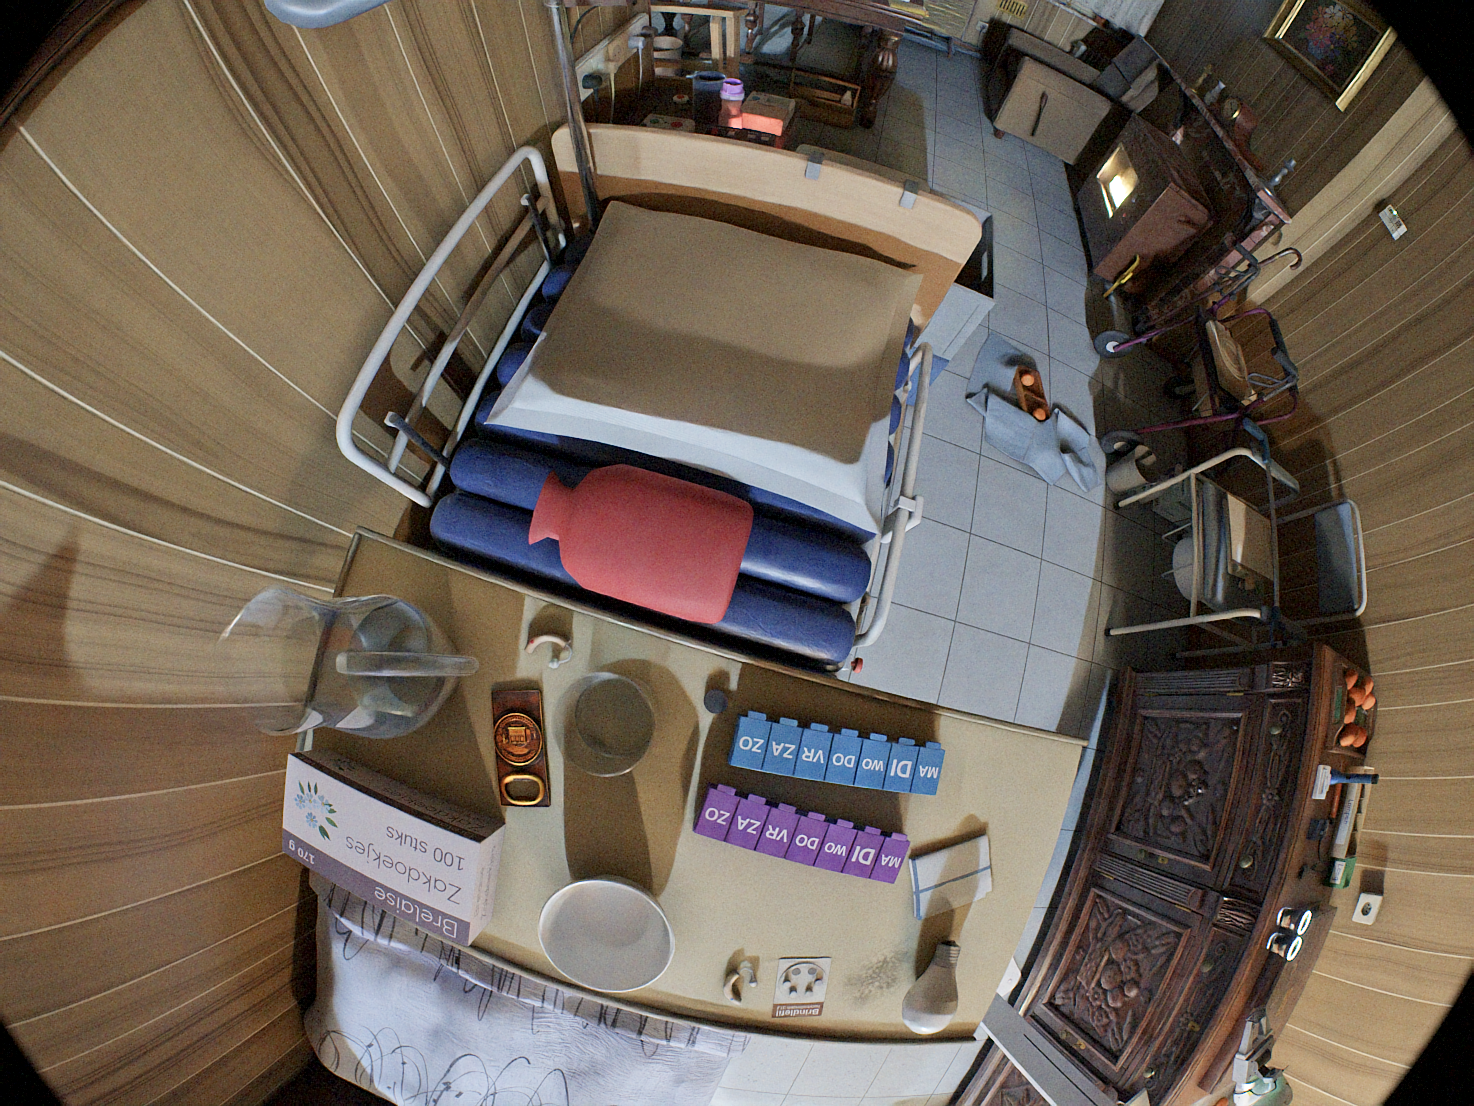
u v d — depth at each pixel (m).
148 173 0.162
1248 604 1.050
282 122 0.284
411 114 0.463
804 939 0.399
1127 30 1.475
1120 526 1.602
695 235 0.786
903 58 2.302
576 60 0.730
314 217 0.414
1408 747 0.394
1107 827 1.214
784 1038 0.365
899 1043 0.363
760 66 2.145
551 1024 0.570
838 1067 1.163
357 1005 0.497
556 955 0.348
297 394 0.515
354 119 0.379
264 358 0.437
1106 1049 0.706
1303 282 0.906
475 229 0.750
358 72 0.332
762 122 0.977
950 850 0.417
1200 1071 0.384
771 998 0.383
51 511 0.184
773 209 0.861
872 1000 0.383
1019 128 1.954
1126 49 1.317
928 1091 1.123
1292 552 1.047
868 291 0.775
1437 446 0.379
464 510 0.810
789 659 0.865
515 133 0.707
